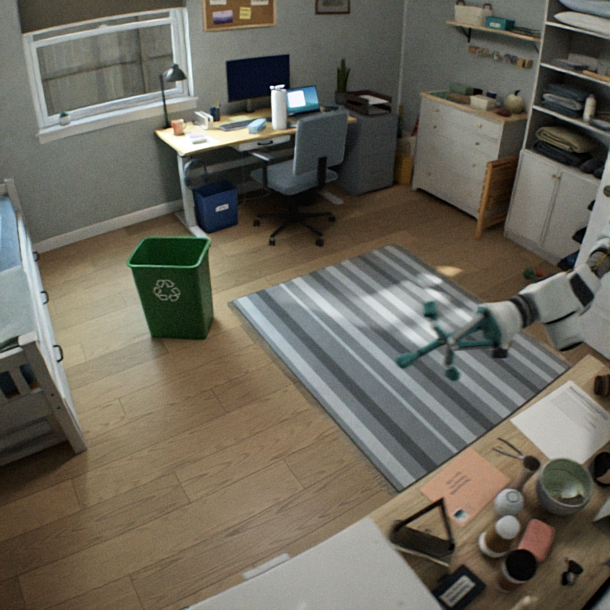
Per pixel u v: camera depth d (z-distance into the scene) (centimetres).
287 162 347.4
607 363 244.0
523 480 93.9
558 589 79.5
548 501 89.2
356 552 70.9
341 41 386.6
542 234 323.8
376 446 205.2
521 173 322.4
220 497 184.8
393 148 401.2
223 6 316.2
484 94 369.7
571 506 86.3
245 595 64.9
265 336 263.9
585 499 90.3
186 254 257.2
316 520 177.1
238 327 270.8
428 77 415.0
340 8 366.8
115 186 349.3
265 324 272.1
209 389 232.8
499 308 78.1
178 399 227.0
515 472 103.8
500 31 307.1
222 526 174.2
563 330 78.2
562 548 86.8
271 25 344.3
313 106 361.1
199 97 348.6
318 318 276.5
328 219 375.8
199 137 308.4
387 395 229.3
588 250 236.9
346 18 376.0
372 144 386.2
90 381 234.6
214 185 360.6
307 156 296.1
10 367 159.6
